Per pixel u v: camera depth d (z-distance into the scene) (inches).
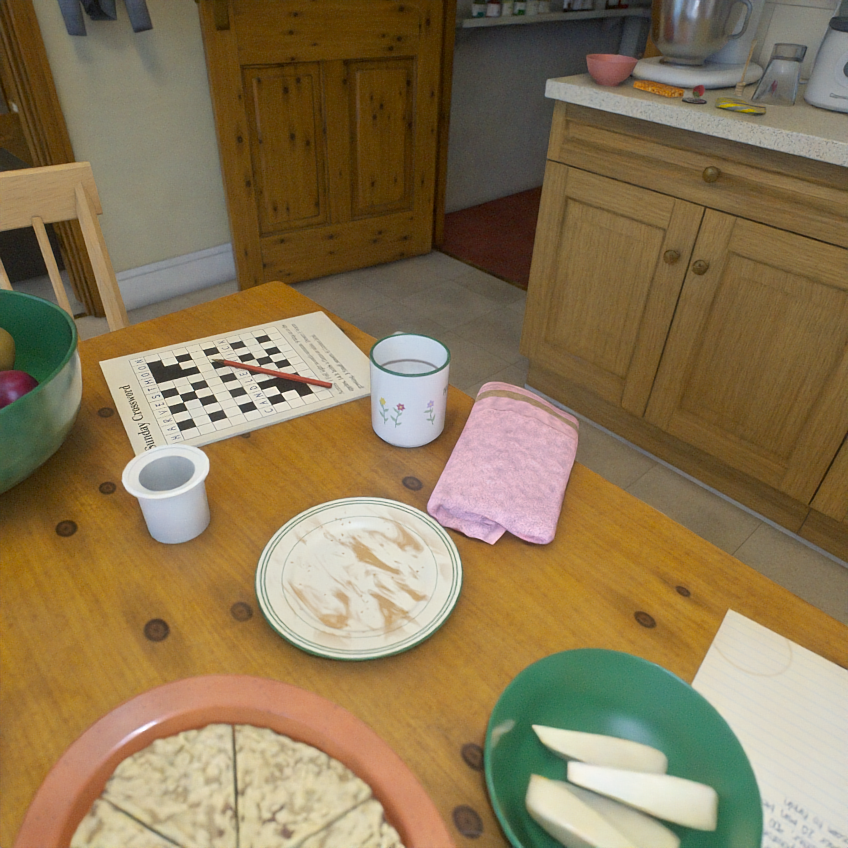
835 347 53.24
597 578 22.16
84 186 37.47
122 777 15.01
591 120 60.76
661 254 60.87
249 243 97.23
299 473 25.74
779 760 17.45
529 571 22.28
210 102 91.35
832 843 15.90
